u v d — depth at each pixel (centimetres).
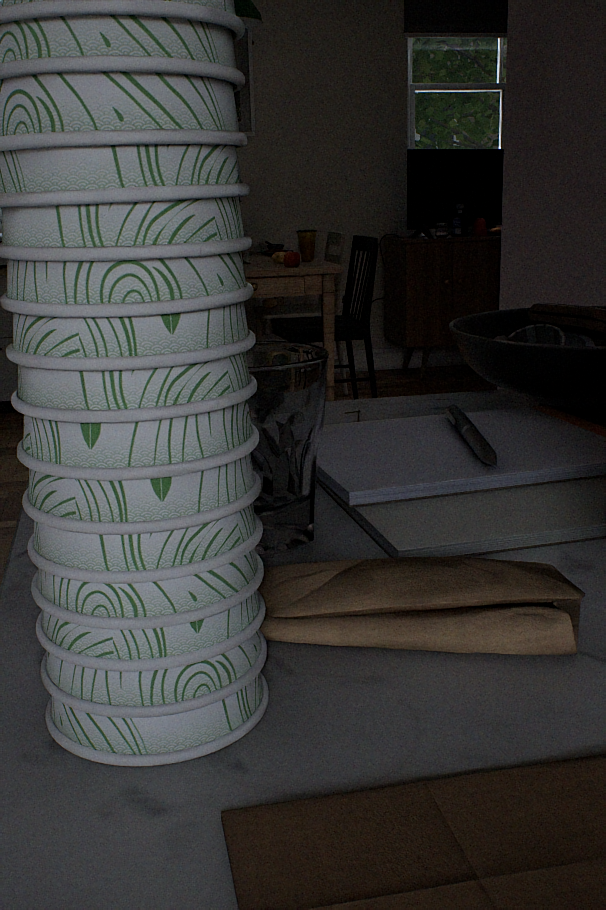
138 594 29.3
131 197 26.0
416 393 514.3
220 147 27.9
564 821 27.1
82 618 29.6
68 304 26.9
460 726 32.5
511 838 26.4
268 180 542.1
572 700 34.0
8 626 41.1
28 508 30.2
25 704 34.7
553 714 33.1
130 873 25.9
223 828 27.4
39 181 26.4
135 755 30.6
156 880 25.6
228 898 24.9
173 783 29.8
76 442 28.3
